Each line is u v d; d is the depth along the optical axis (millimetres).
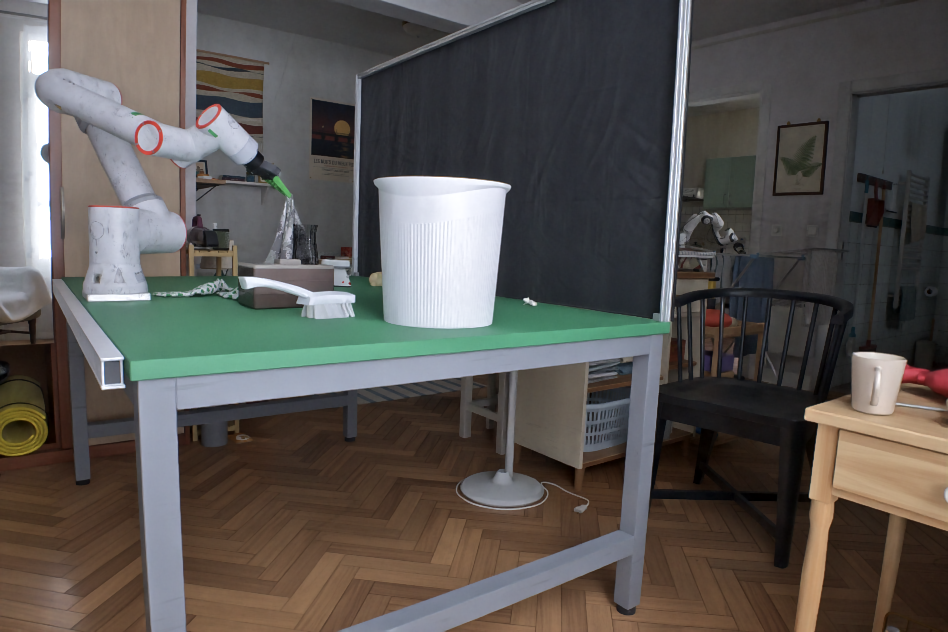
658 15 1501
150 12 2437
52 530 1885
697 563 1870
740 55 4632
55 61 2261
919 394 1097
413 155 2436
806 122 4274
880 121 4474
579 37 1707
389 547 1908
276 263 1513
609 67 1635
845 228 4177
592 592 1695
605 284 1674
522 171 1923
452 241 1214
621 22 1591
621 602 1594
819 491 980
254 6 4541
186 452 2646
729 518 2198
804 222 4327
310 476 2450
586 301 1743
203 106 4777
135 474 2373
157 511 868
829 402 1016
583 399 2347
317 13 4668
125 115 1449
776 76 4423
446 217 1203
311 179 5410
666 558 1897
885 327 4984
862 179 4339
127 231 1501
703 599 1672
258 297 1431
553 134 1806
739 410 1898
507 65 1960
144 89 2463
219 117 1487
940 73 3594
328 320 1297
